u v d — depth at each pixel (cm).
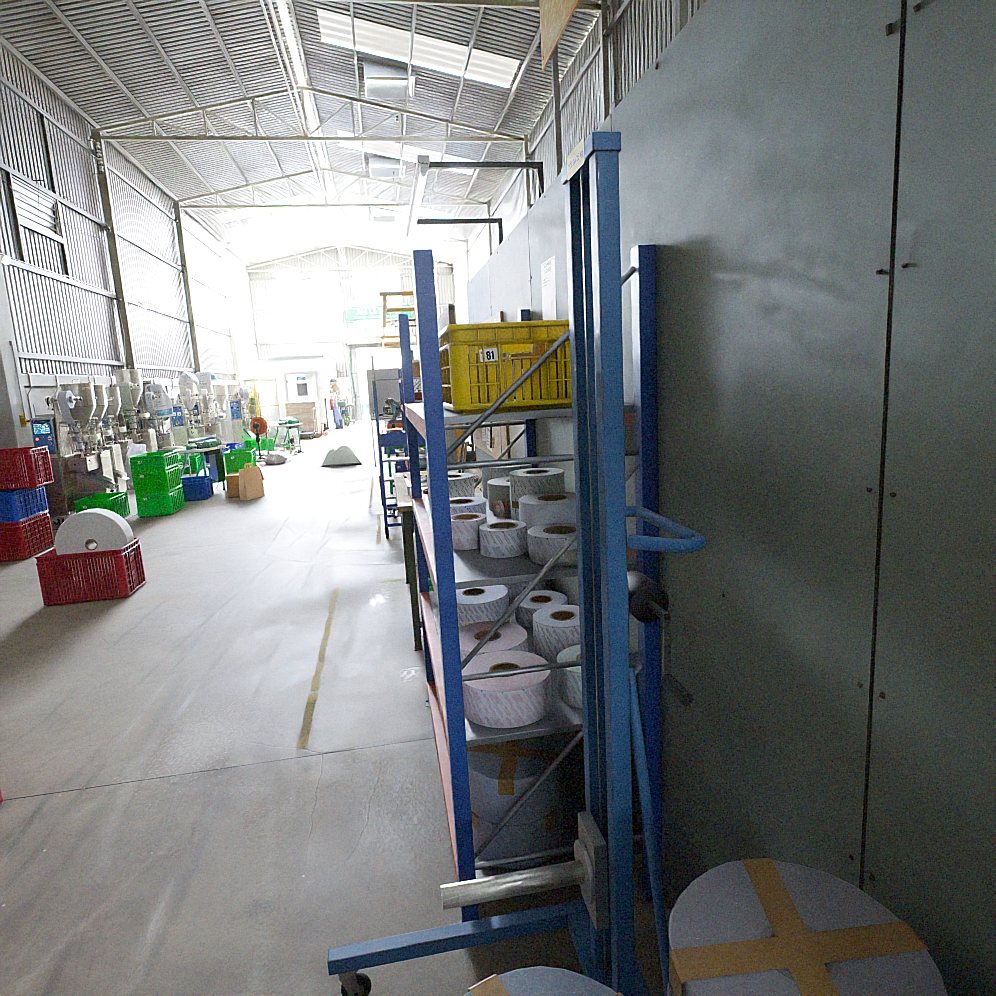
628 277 154.9
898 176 82.3
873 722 94.5
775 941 82.4
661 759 176.1
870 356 89.1
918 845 87.8
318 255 2709.7
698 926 85.6
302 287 2718.6
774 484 113.9
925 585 83.1
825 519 101.3
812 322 100.4
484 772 182.2
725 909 88.0
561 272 230.9
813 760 109.4
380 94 1255.4
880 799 94.3
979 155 70.7
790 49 99.9
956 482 77.2
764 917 86.4
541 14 235.2
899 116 81.2
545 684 179.4
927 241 78.3
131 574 503.0
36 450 645.7
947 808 82.5
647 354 156.8
